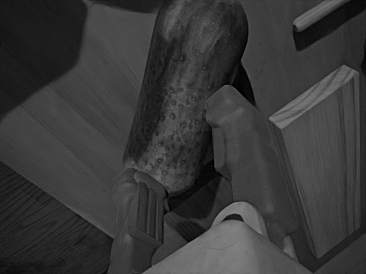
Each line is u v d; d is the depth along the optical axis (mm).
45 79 194
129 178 160
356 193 453
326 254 598
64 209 1328
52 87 199
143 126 207
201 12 169
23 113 200
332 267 1158
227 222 75
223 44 175
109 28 195
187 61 179
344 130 345
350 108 326
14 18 170
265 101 293
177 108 192
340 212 465
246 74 264
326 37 282
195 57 177
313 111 301
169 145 204
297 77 294
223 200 315
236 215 94
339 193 428
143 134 209
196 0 171
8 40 174
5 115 195
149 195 159
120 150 249
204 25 170
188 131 199
